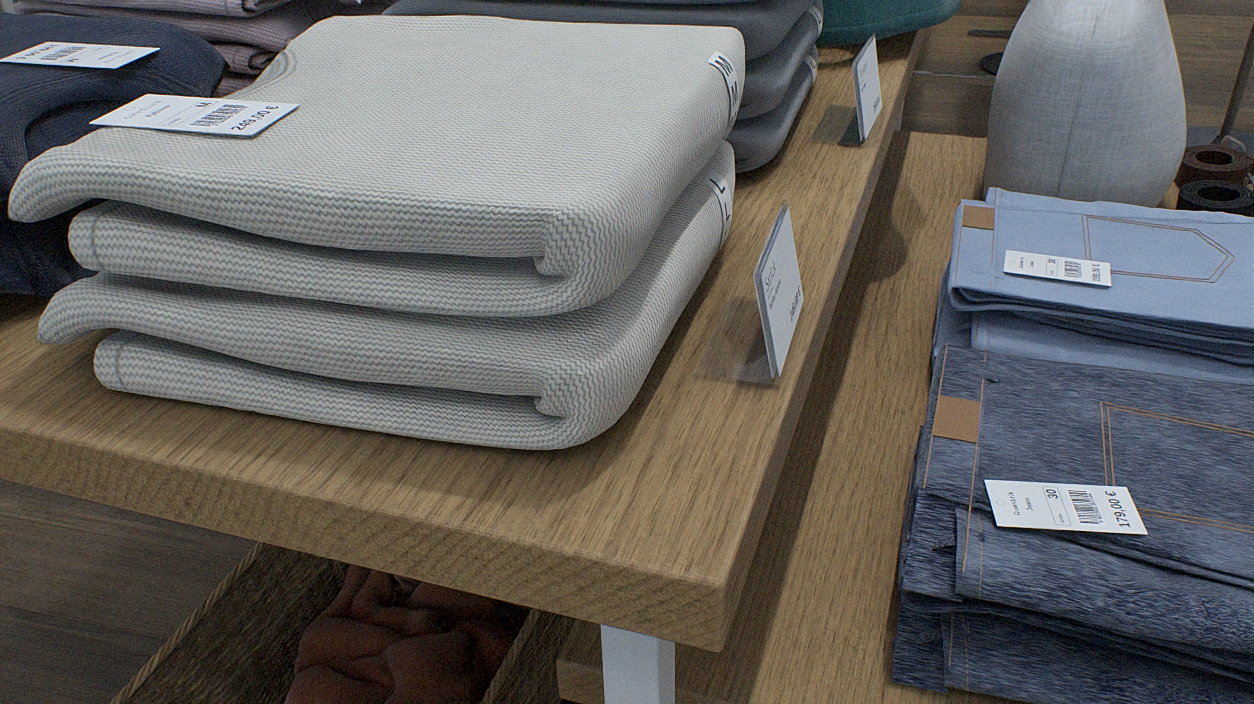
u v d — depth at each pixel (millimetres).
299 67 590
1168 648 629
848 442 891
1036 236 983
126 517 1585
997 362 798
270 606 1209
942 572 642
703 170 590
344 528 451
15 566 1498
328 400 477
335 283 442
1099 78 1052
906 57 974
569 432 439
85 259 472
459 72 551
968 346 935
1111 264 936
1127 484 671
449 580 446
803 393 550
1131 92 1066
